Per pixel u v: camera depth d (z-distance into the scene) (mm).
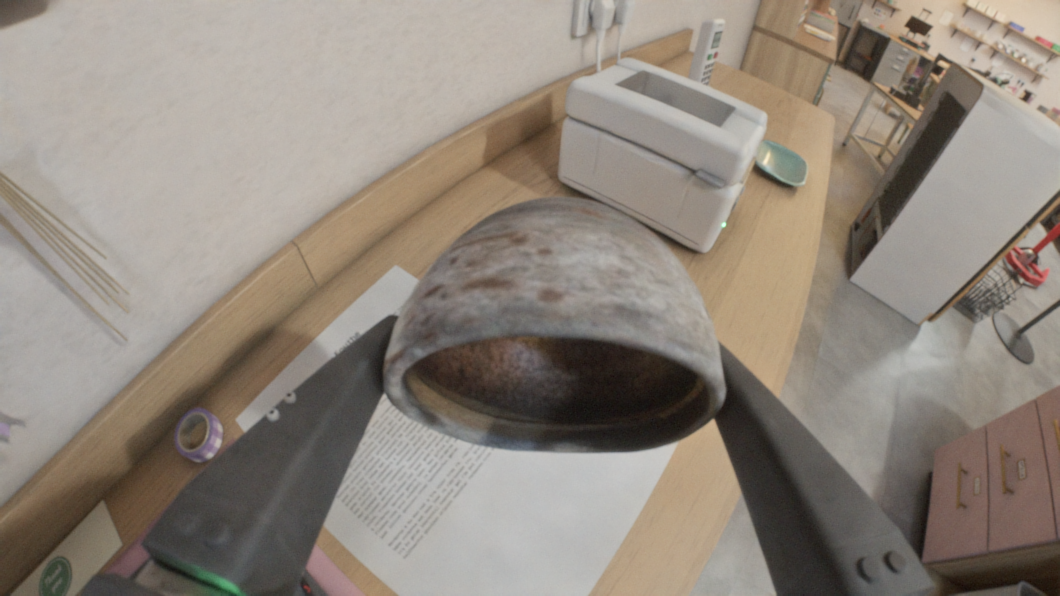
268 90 230
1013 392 1310
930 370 1387
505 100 475
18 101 100
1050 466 560
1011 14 2803
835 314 1556
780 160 561
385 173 381
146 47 143
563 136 415
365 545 231
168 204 204
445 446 283
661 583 228
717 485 273
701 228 385
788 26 1409
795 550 57
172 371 242
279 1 196
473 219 429
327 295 357
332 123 296
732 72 823
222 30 176
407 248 399
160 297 225
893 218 1472
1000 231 1047
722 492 269
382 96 324
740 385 96
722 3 973
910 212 1296
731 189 346
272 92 234
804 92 1569
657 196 393
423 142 402
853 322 1535
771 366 339
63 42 106
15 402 141
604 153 398
